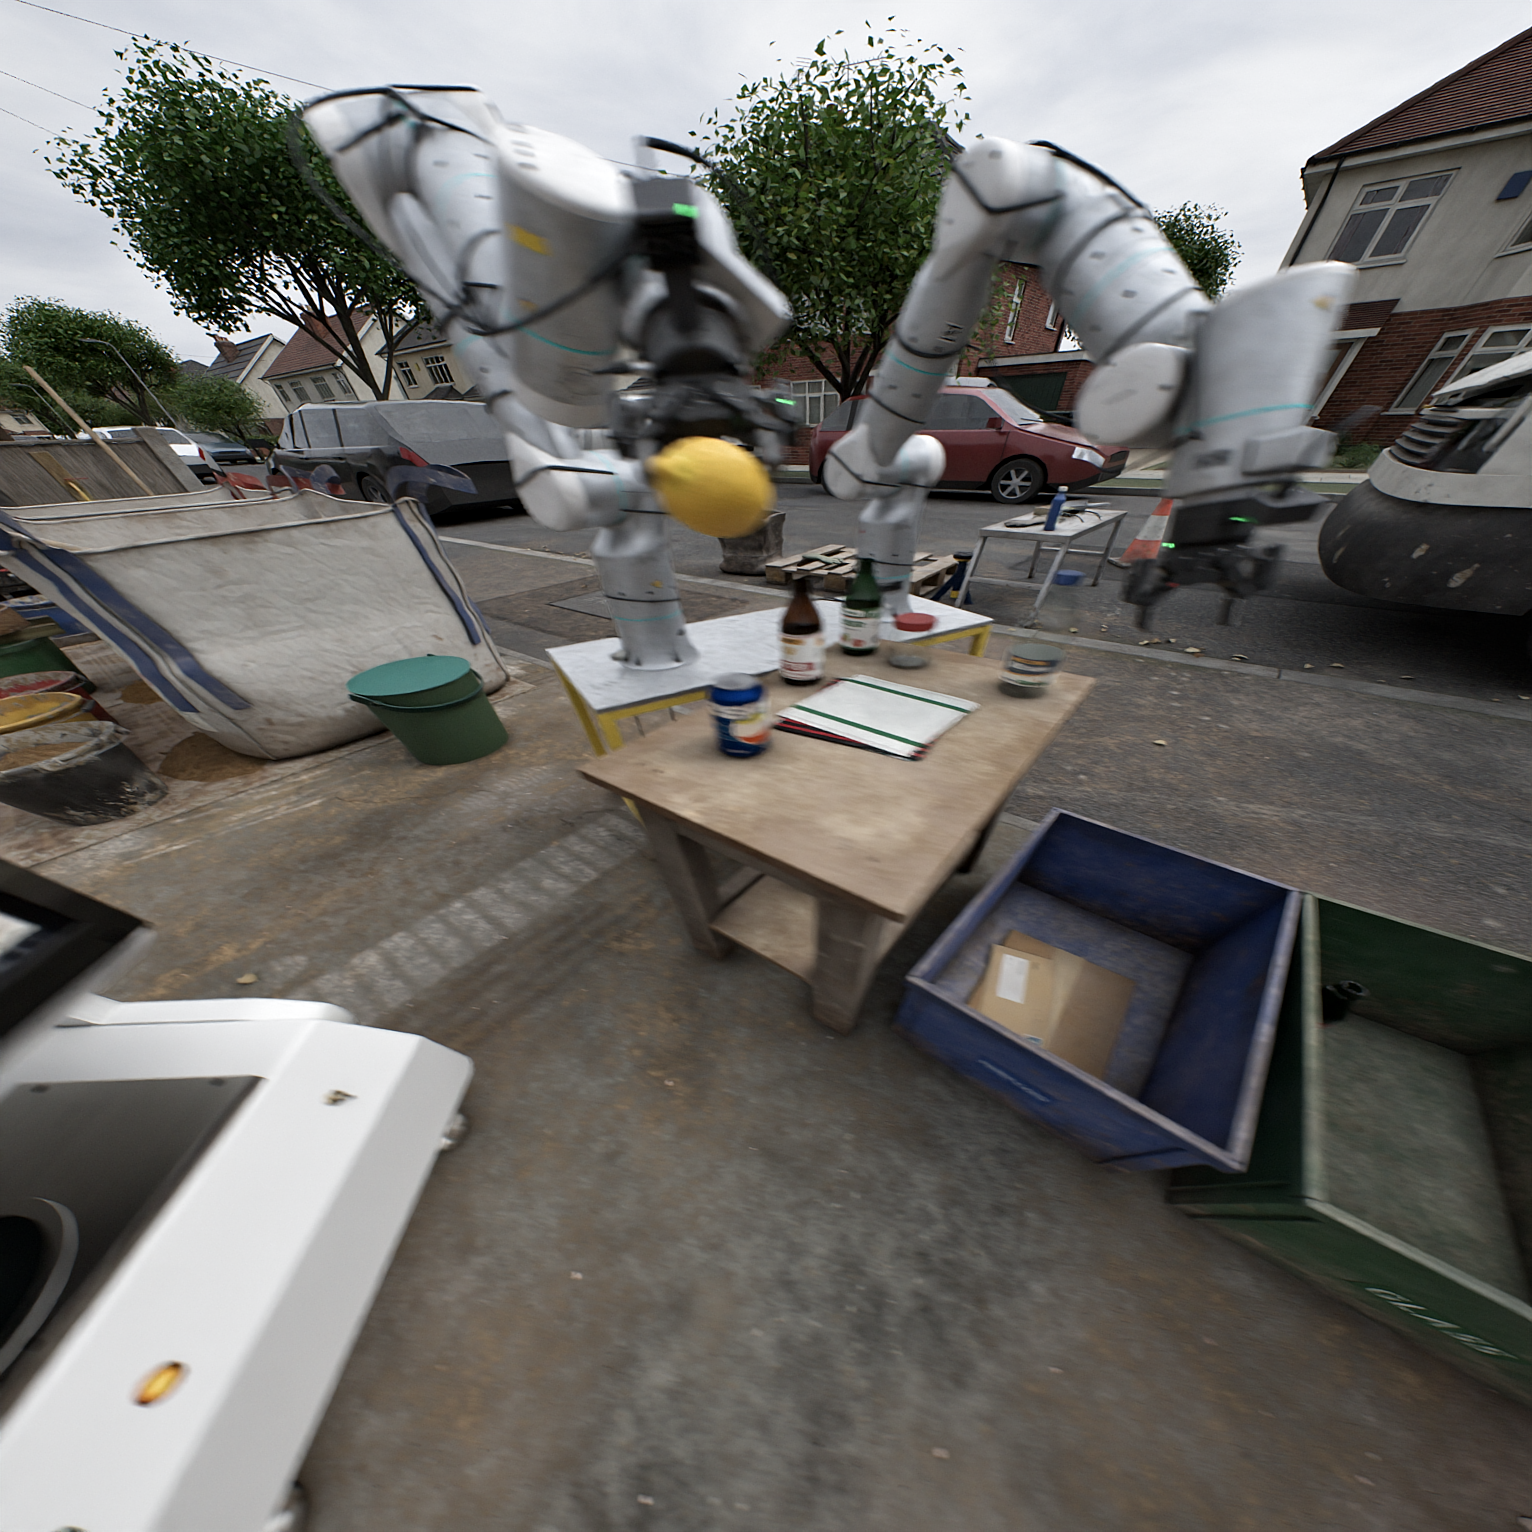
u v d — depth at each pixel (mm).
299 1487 504
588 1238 658
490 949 1030
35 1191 442
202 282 12449
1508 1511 479
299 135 11309
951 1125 752
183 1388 401
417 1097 640
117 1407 378
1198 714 1749
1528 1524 472
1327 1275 561
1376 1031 843
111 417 37932
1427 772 1440
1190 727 1679
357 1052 597
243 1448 424
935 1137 740
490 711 1624
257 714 1494
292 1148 516
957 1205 676
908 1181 698
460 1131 747
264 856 1278
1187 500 533
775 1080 810
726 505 362
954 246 620
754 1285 618
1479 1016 754
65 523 1576
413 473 1436
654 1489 501
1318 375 447
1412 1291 488
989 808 525
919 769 586
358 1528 488
